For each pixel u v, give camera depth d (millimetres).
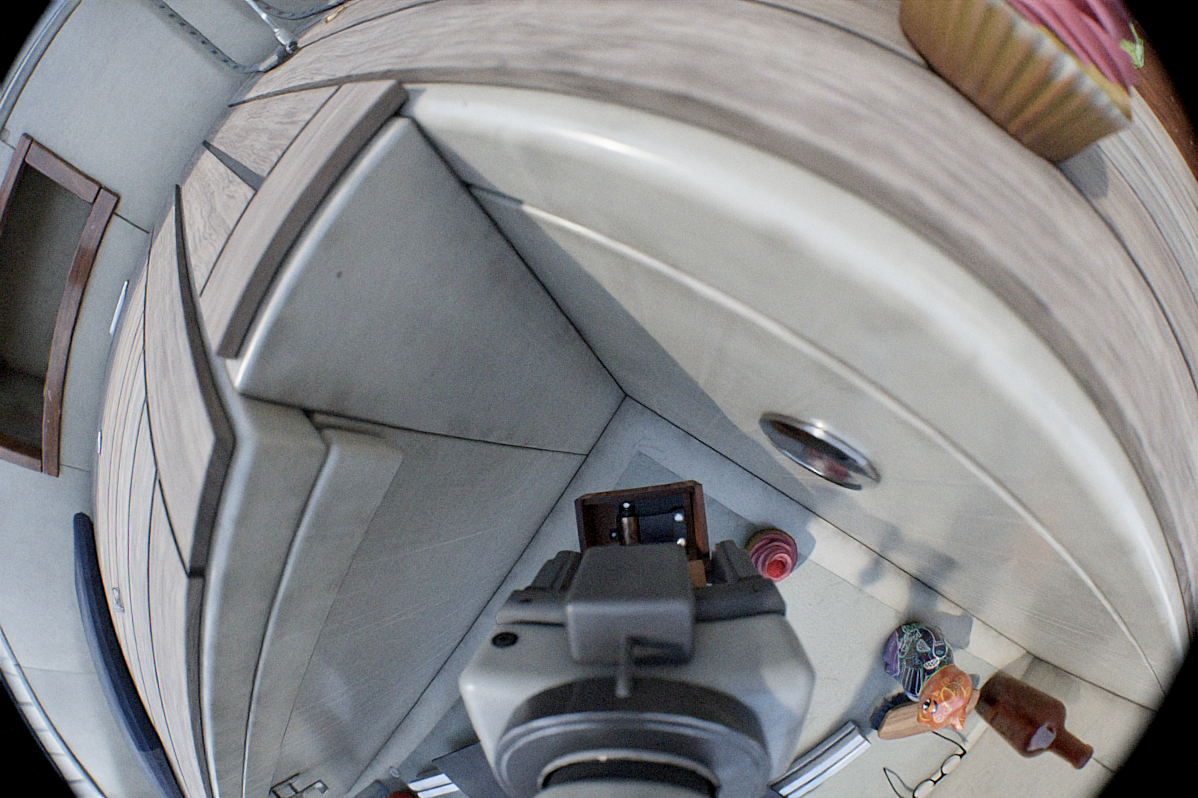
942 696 172
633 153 58
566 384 278
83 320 160
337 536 110
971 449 55
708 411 228
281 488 80
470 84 73
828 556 365
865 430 92
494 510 288
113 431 118
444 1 86
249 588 77
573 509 453
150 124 149
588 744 55
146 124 144
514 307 171
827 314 60
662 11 55
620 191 67
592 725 55
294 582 97
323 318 89
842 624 337
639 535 195
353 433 111
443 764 356
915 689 218
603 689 63
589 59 55
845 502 206
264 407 81
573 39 58
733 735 50
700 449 433
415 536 197
